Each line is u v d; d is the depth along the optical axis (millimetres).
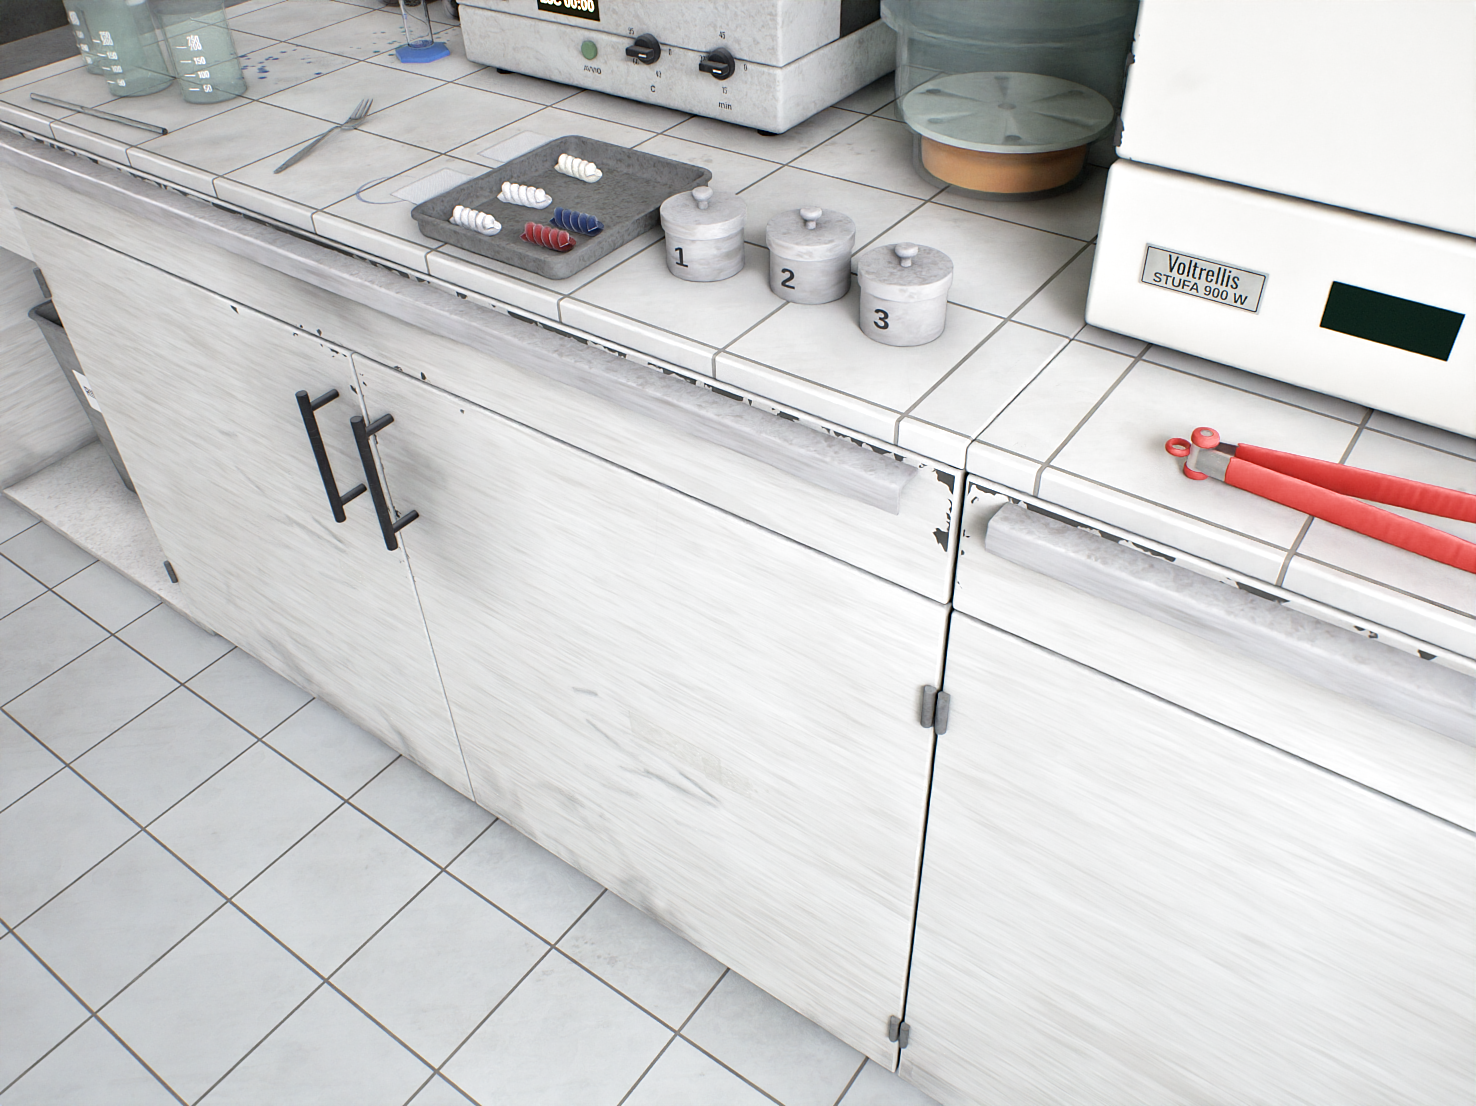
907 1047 1239
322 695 1725
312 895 1563
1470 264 665
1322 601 658
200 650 1926
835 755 1024
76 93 1334
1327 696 690
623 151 1086
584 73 1227
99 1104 1353
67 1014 1440
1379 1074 836
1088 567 711
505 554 1176
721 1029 1404
